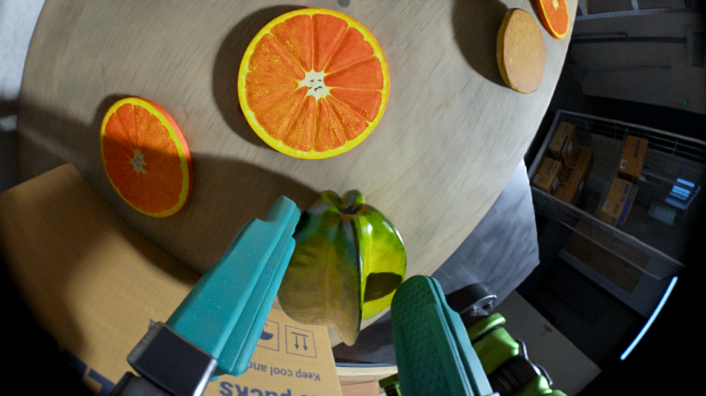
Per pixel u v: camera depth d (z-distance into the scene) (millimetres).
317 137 107
